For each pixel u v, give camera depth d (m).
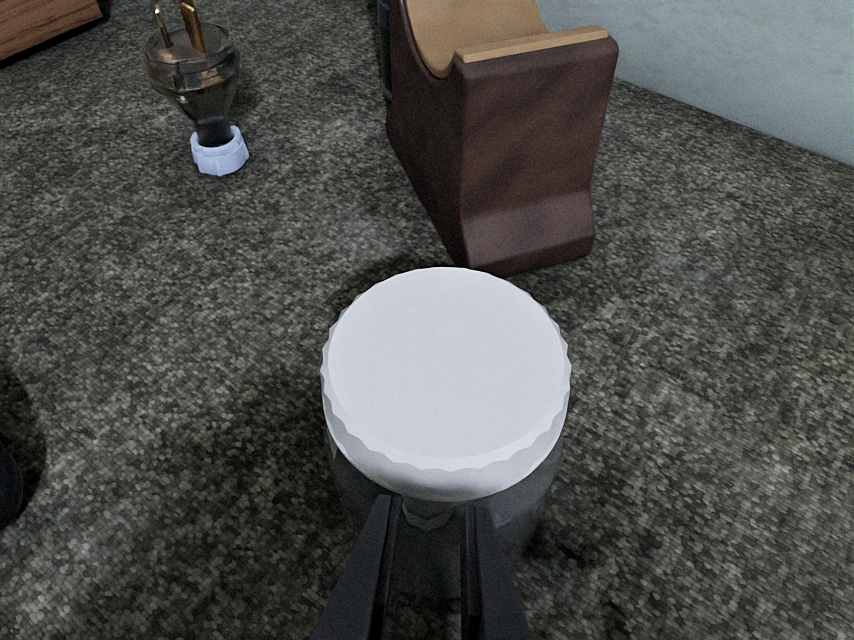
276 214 0.310
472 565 0.116
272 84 0.381
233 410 0.243
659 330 0.267
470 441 0.139
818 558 0.208
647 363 0.257
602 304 0.276
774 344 0.263
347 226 0.305
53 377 0.251
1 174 0.329
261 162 0.335
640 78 0.383
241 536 0.213
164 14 0.436
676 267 0.289
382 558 0.115
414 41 0.265
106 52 0.405
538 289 0.281
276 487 0.223
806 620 0.196
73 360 0.256
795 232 0.304
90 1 0.405
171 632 0.194
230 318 0.270
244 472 0.227
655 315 0.272
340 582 0.105
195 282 0.283
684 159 0.338
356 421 0.142
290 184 0.324
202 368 0.254
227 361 0.256
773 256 0.294
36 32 0.390
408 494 0.146
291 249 0.296
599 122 0.251
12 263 0.290
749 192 0.322
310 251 0.295
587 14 0.378
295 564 0.207
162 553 0.209
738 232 0.304
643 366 0.256
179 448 0.233
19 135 0.350
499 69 0.220
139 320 0.269
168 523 0.215
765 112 0.351
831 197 0.320
